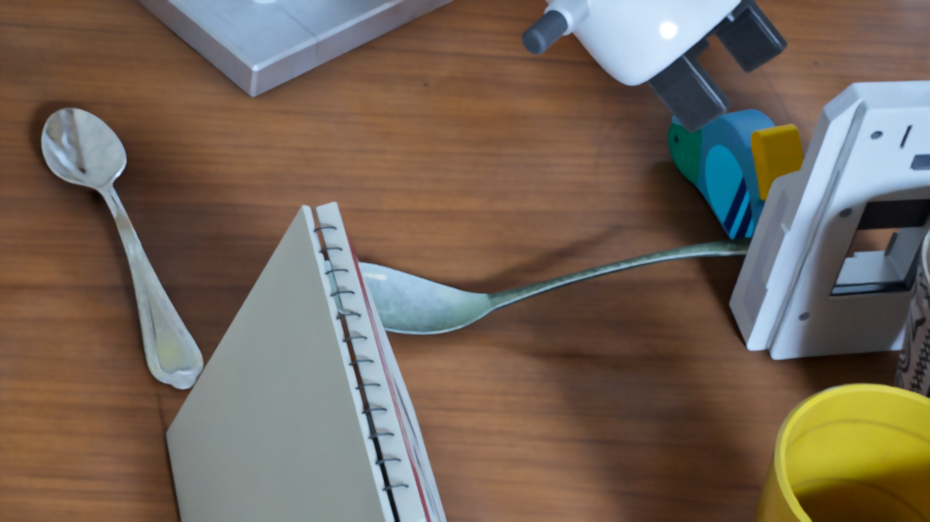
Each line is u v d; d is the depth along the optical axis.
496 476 0.670
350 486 0.533
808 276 0.697
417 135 0.791
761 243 0.711
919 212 0.695
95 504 0.636
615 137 0.808
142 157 0.757
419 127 0.794
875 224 0.694
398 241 0.745
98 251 0.718
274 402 0.585
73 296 0.700
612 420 0.696
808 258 0.691
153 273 0.698
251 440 0.595
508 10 0.860
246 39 0.790
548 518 0.660
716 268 0.761
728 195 0.767
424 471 0.603
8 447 0.647
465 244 0.749
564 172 0.788
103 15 0.816
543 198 0.775
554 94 0.823
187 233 0.731
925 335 0.621
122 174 0.749
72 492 0.638
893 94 0.647
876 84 0.649
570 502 0.667
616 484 0.675
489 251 0.749
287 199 0.753
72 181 0.728
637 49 0.610
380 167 0.774
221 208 0.744
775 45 0.647
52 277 0.705
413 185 0.769
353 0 0.819
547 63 0.837
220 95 0.790
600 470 0.679
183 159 0.760
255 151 0.769
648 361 0.720
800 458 0.593
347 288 0.571
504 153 0.791
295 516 0.560
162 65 0.798
